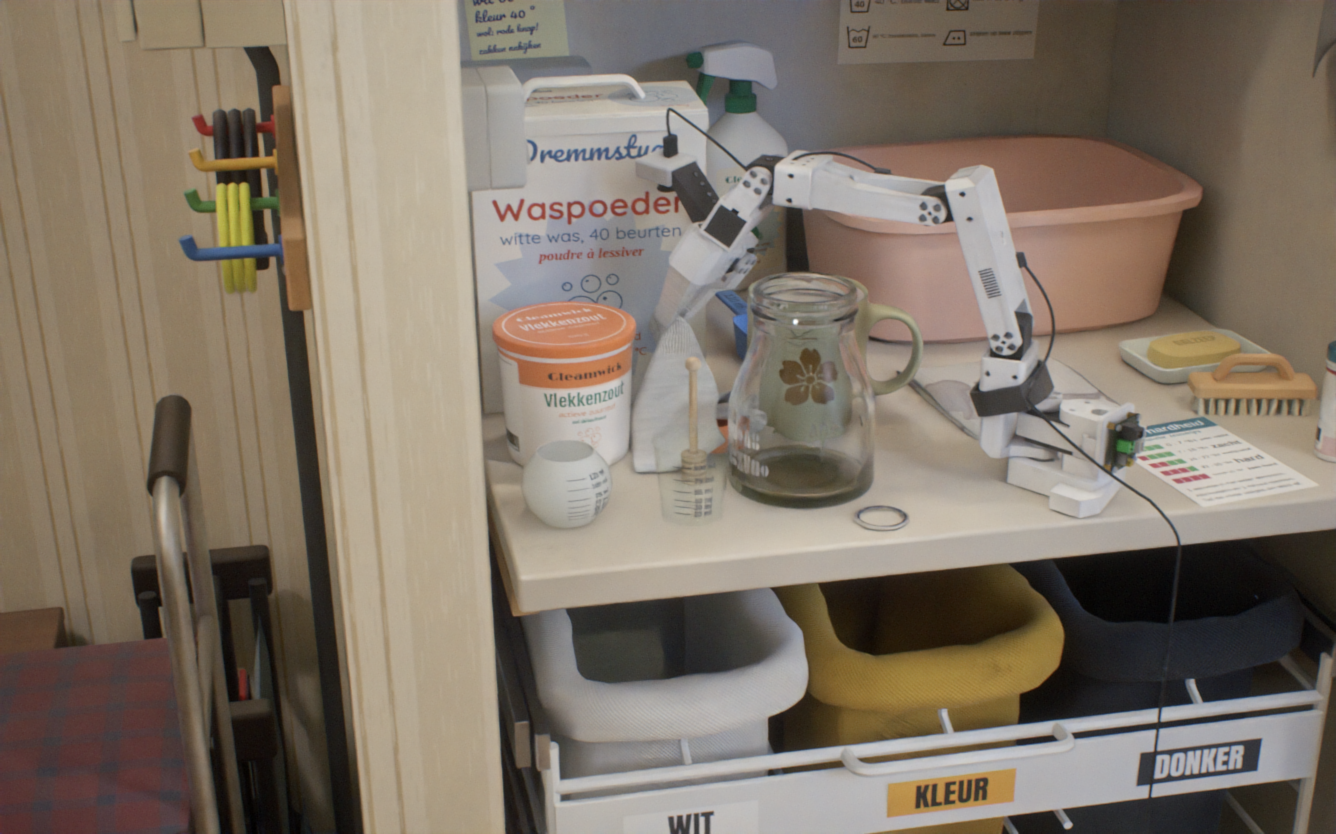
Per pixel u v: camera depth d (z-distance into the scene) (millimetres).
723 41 1881
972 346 1734
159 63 1927
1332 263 1589
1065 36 1951
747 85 1817
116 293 2019
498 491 1450
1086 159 1924
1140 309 1772
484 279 1543
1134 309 1766
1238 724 1586
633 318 1486
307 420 1948
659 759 1548
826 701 1530
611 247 1548
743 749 1557
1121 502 1421
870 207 1391
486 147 1230
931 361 1699
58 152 1944
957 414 1566
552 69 1812
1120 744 1569
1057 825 1702
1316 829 1708
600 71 1869
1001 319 1387
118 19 1165
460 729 1336
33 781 1437
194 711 1361
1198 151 1805
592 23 1848
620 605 1904
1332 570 1637
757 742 1559
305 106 1129
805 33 1895
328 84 1126
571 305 1514
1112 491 1422
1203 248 1814
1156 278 1765
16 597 2144
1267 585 1630
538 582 1322
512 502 1431
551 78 1533
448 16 1123
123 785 1434
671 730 1470
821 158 1427
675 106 1518
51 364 2038
